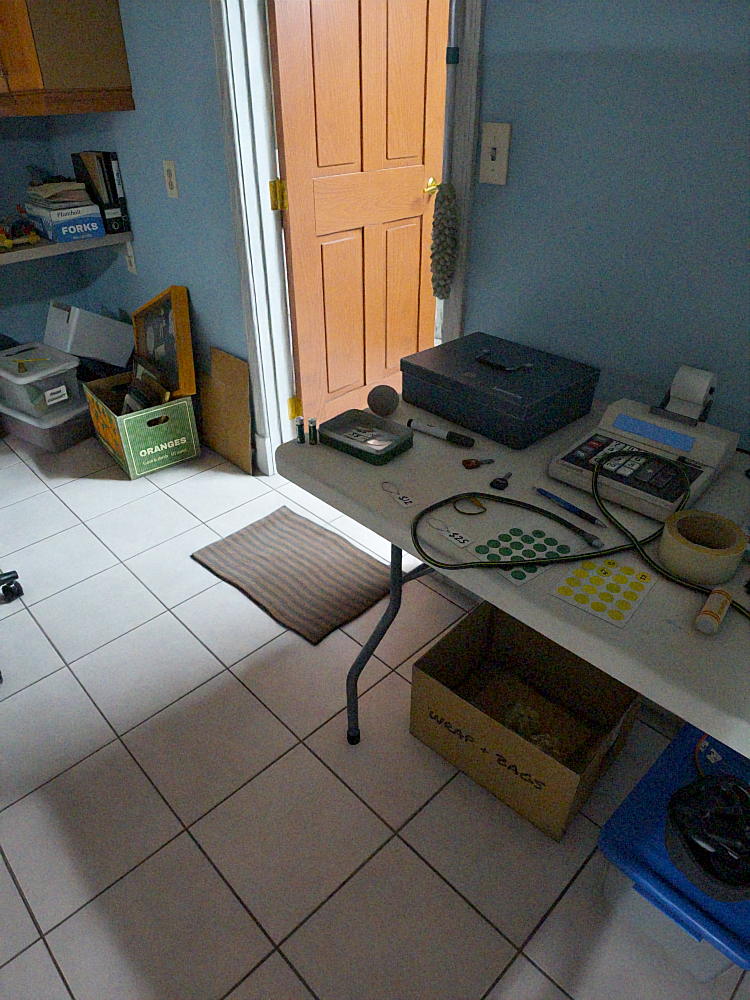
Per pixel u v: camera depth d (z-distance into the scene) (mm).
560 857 1226
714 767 1161
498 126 1222
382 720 1508
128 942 1102
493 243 1346
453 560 858
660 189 1060
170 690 1588
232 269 2114
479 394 1109
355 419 1189
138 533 2153
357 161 2122
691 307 1102
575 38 1055
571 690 1491
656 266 1118
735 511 936
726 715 635
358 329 2436
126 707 1543
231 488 2387
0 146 2646
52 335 2677
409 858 1231
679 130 1000
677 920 953
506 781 1283
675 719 1479
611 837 1051
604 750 1208
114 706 1546
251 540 2103
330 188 2070
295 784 1369
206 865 1221
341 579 1933
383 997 1030
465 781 1370
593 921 1124
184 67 1867
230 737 1471
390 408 1195
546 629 779
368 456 1061
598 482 959
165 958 1081
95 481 2441
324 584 1915
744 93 914
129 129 2240
